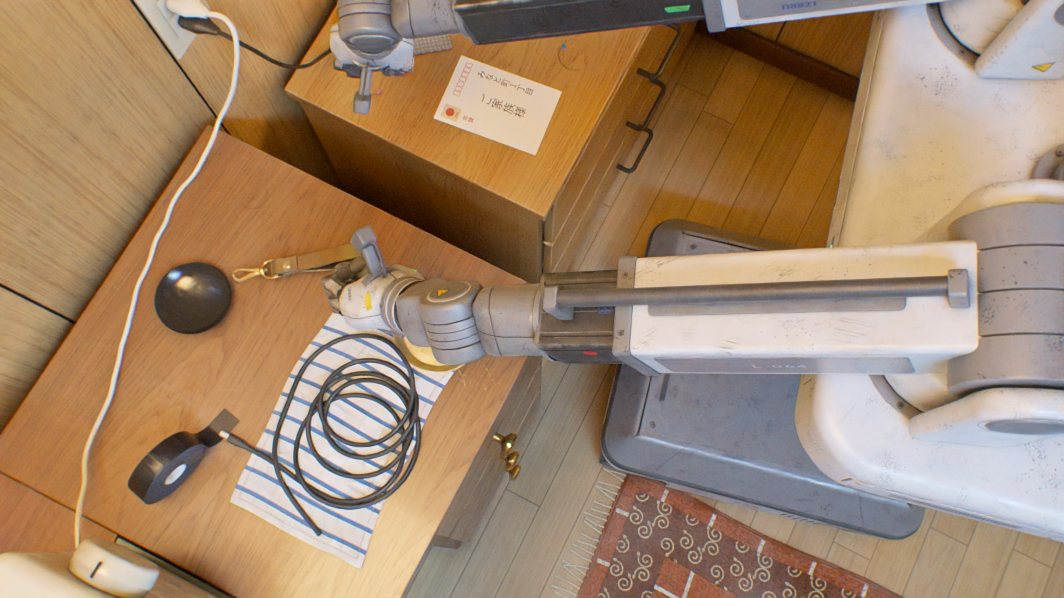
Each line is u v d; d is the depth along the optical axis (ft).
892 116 2.958
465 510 4.617
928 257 2.360
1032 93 2.978
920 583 6.129
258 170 4.042
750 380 5.552
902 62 3.002
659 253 5.876
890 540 6.190
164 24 3.586
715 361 2.600
